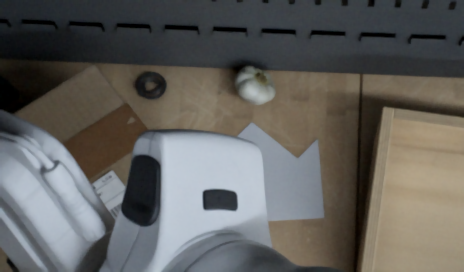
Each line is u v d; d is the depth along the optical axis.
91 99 0.927
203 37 0.990
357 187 1.001
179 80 1.062
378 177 0.903
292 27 0.952
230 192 0.408
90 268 0.441
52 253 0.418
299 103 1.041
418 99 1.034
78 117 0.920
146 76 1.058
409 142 0.981
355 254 0.972
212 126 1.037
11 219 0.432
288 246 0.979
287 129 1.030
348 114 1.032
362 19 0.924
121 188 0.888
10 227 0.437
